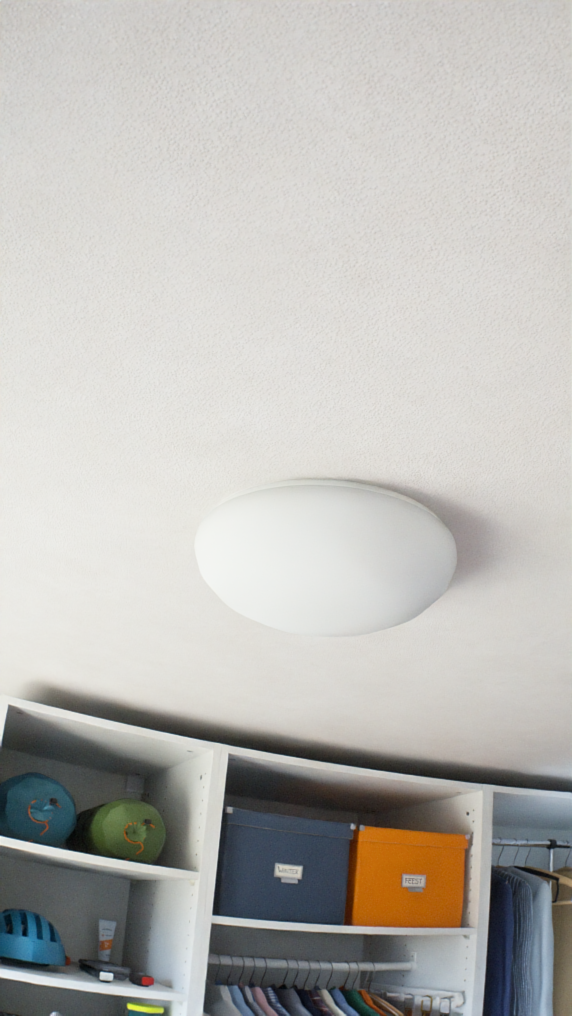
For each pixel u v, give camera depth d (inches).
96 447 34.25
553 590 43.00
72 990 72.19
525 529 37.43
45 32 17.56
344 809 94.46
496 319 25.72
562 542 38.26
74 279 25.59
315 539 34.26
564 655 51.65
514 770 83.77
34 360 29.39
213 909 64.99
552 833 107.27
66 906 76.62
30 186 22.17
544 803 86.85
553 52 17.08
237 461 34.36
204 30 17.55
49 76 18.78
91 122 20.14
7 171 21.66
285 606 37.33
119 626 52.68
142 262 24.79
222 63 18.40
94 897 78.43
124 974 62.55
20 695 71.86
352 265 24.31
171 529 40.13
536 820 99.08
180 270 25.02
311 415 31.17
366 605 36.81
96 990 55.33
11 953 56.19
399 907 71.19
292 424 31.77
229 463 34.54
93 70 18.64
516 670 54.60
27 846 58.87
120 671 61.39
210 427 32.37
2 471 36.61
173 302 26.32
